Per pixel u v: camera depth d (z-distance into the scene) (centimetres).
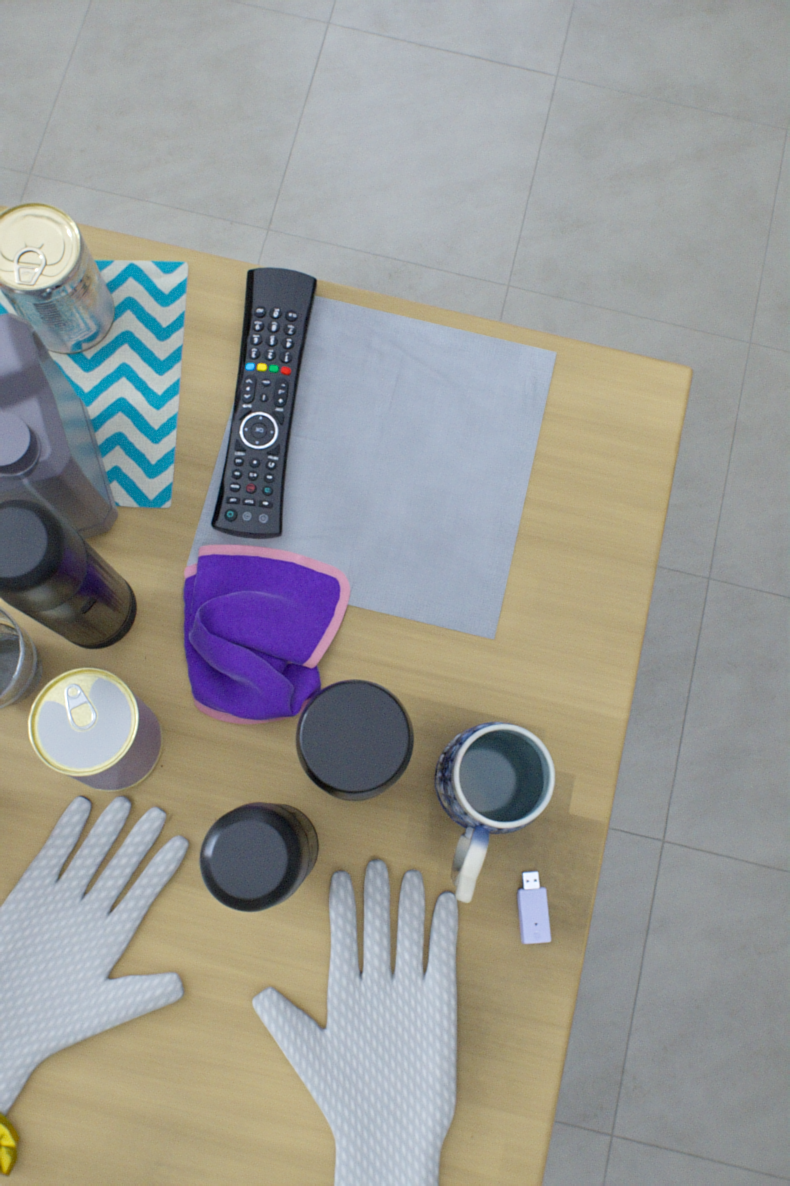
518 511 87.6
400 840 81.9
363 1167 76.0
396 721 63.5
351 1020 78.3
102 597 72.3
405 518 87.1
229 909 80.4
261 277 88.6
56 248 79.5
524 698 84.5
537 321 171.5
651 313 172.5
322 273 172.0
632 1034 149.4
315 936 80.2
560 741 83.9
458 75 180.5
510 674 84.8
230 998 79.1
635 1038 149.3
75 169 174.3
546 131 178.9
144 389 88.6
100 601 72.3
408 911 79.7
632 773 156.9
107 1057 77.9
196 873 80.8
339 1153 76.4
